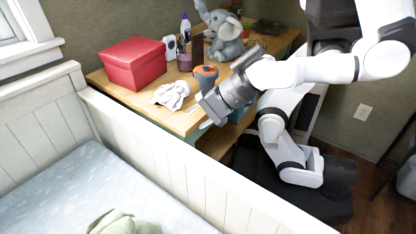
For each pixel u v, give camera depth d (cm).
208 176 61.5
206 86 86.9
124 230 60.2
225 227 76.2
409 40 47.2
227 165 156.2
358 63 53.4
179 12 131.6
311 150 126.0
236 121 152.5
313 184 115.5
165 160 76.7
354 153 165.4
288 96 93.9
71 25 87.3
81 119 97.1
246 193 57.4
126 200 79.7
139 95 87.8
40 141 86.5
